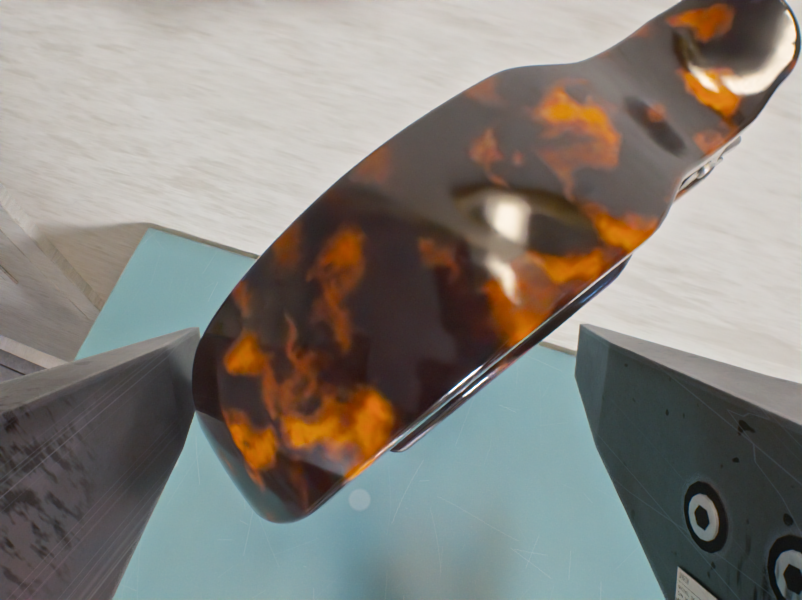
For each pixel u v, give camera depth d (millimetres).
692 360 74
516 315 70
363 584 303
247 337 83
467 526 317
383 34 203
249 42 226
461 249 72
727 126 85
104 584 73
